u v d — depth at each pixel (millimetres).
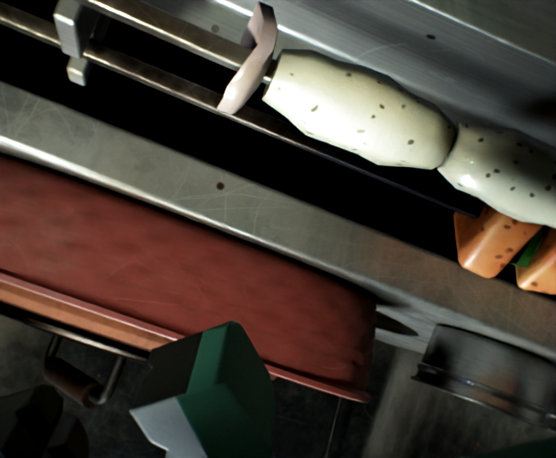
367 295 445
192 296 387
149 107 559
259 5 249
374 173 330
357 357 429
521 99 344
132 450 1255
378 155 259
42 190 387
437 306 408
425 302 407
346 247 398
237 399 111
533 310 419
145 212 391
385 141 253
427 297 406
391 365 1358
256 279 399
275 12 344
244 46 268
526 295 419
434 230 602
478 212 339
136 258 385
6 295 590
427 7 233
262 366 126
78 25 260
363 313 438
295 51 253
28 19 302
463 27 296
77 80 332
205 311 388
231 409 99
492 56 311
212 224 387
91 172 373
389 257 403
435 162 262
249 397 116
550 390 476
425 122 254
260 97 577
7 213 383
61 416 135
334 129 251
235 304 392
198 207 382
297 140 323
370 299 444
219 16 353
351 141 254
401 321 611
